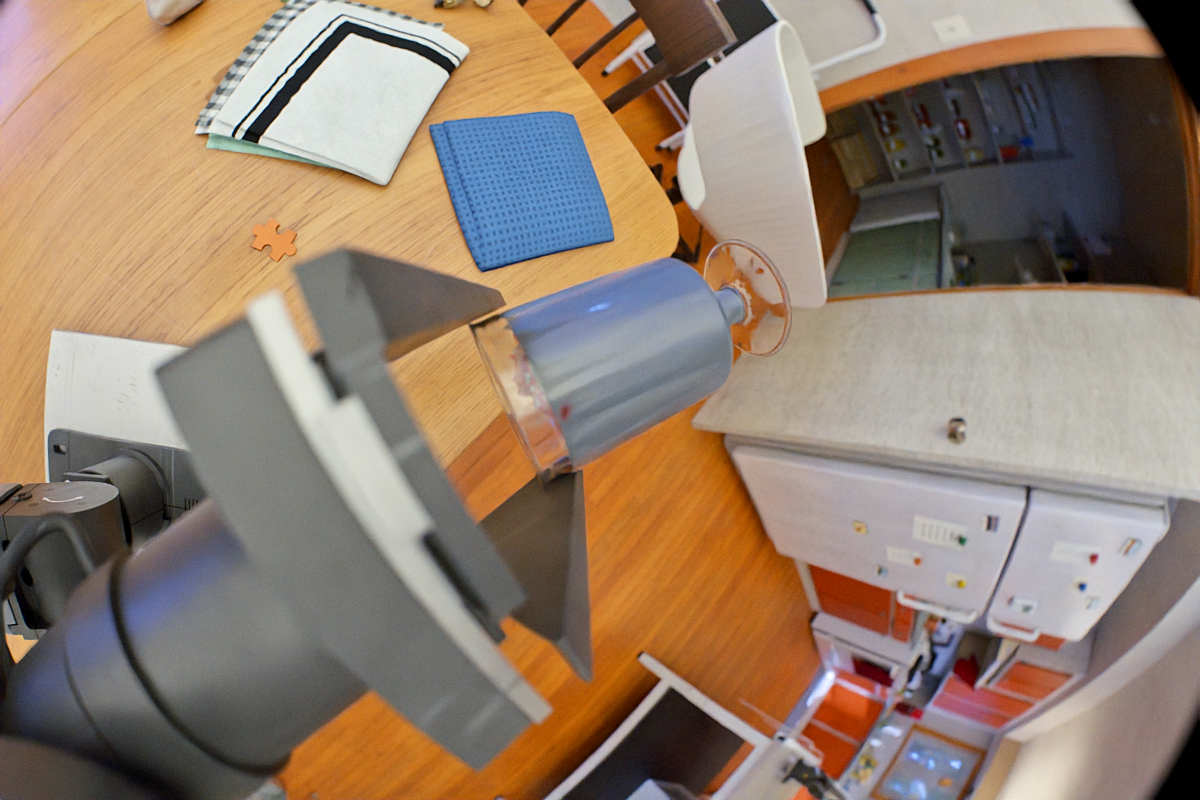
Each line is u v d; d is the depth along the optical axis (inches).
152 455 6.55
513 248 11.84
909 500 34.64
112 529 3.59
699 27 10.41
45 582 2.02
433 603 2.40
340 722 34.85
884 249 70.60
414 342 3.50
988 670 48.98
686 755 56.46
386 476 2.10
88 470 4.26
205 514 2.06
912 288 56.51
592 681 53.82
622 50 45.76
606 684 55.41
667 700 50.01
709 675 70.52
